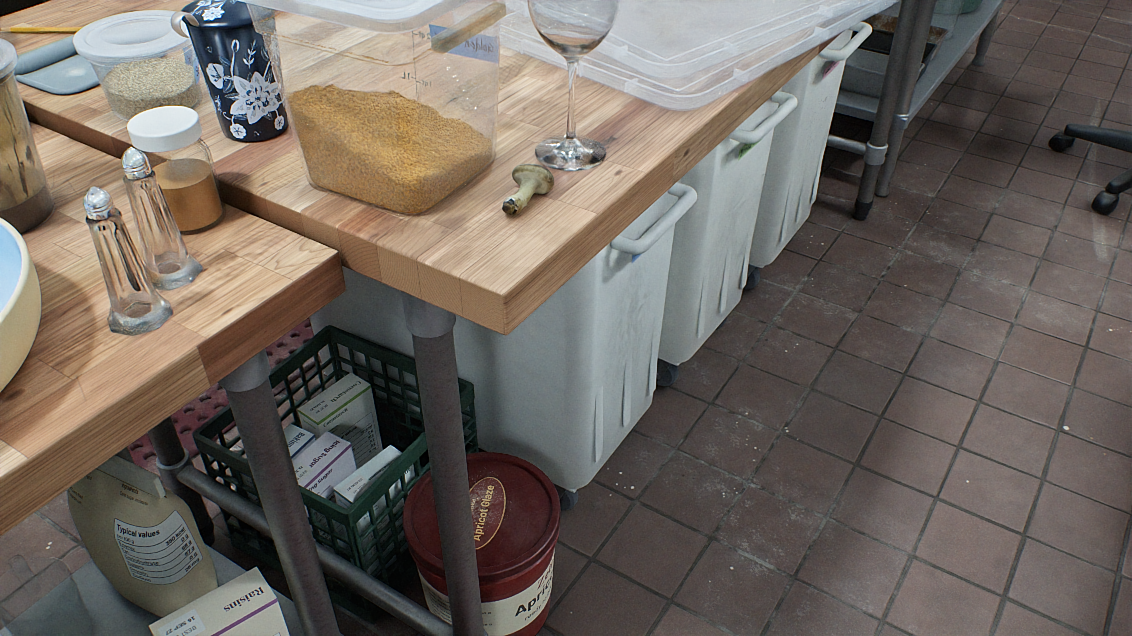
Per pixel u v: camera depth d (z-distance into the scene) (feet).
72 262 2.582
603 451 5.358
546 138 3.023
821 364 6.671
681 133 3.051
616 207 2.747
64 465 2.088
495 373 5.036
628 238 4.504
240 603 3.348
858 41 6.183
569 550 5.386
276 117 2.988
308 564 3.381
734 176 5.553
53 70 3.403
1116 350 6.792
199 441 4.817
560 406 4.888
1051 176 8.798
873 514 5.592
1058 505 5.646
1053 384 6.501
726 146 5.240
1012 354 6.761
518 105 3.215
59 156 3.062
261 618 3.369
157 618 4.013
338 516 4.469
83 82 3.321
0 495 1.976
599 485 5.775
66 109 3.190
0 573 5.254
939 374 6.585
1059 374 6.589
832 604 5.096
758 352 6.775
